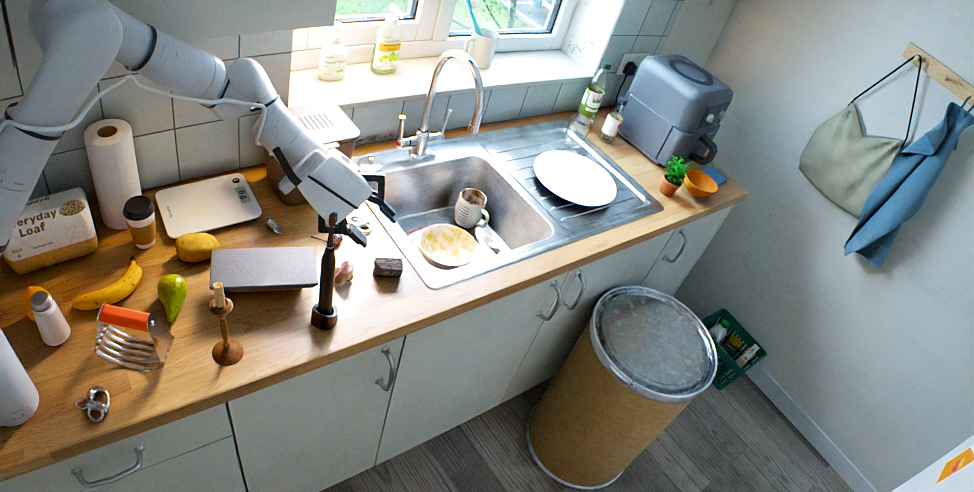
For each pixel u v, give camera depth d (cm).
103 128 99.1
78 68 51.3
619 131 195.2
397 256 126.9
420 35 162.4
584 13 188.9
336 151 91.8
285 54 119.8
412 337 123.6
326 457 141.7
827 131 194.5
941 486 95.7
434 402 158.1
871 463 212.5
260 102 81.9
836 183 195.4
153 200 118.8
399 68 159.5
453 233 154.2
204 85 72.4
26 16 57.1
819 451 232.0
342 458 148.3
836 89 191.9
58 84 50.6
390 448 163.9
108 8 51.4
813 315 223.8
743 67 221.0
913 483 112.1
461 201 160.5
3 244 57.4
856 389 213.3
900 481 202.0
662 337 167.2
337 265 120.3
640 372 155.0
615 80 202.8
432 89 141.4
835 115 192.9
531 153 173.3
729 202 187.3
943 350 179.6
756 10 208.3
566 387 177.6
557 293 147.6
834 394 222.4
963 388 174.8
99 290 94.6
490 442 200.1
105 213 106.9
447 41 169.3
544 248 141.4
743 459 220.8
